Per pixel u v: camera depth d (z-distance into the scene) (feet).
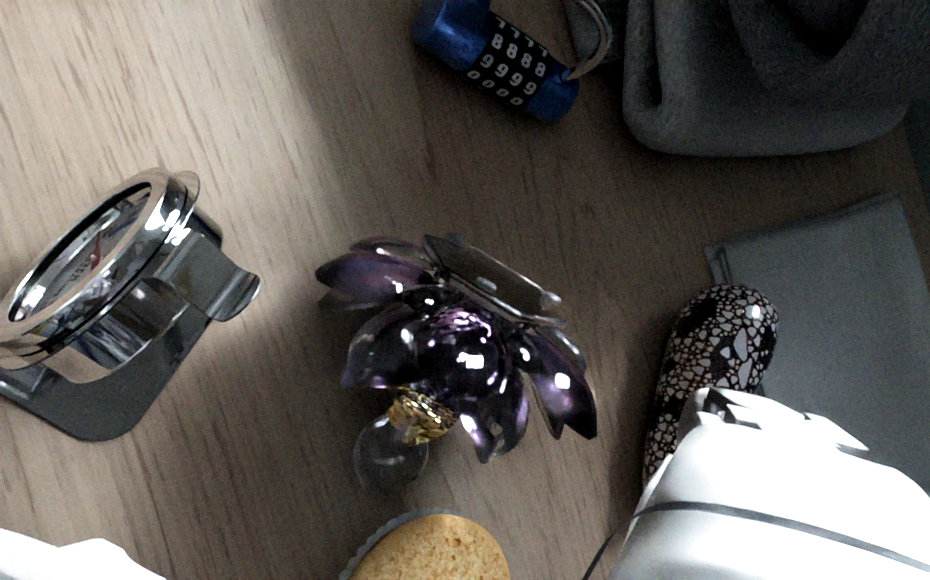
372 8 0.956
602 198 1.142
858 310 1.478
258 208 0.831
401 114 0.957
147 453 0.731
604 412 1.078
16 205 0.703
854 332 1.458
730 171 1.333
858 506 0.305
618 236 1.149
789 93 0.944
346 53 0.925
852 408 1.414
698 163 1.286
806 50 0.968
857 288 1.488
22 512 0.670
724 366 1.044
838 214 1.485
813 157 1.489
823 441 0.455
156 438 0.738
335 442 0.840
